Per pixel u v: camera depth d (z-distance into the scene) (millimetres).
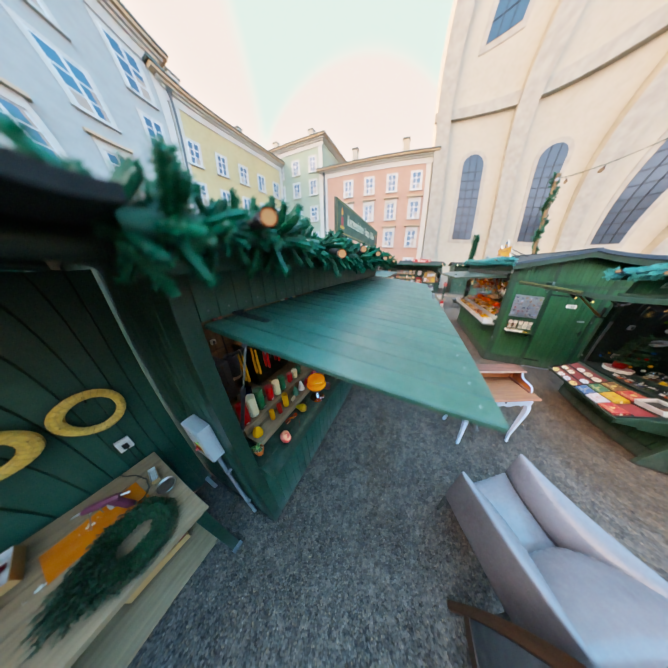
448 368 545
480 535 958
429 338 764
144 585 883
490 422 354
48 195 169
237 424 905
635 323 2106
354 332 741
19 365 684
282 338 626
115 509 833
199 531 1127
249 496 1393
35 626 566
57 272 726
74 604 575
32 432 709
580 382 2205
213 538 1099
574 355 3266
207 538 1095
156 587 885
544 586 677
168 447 1319
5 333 654
